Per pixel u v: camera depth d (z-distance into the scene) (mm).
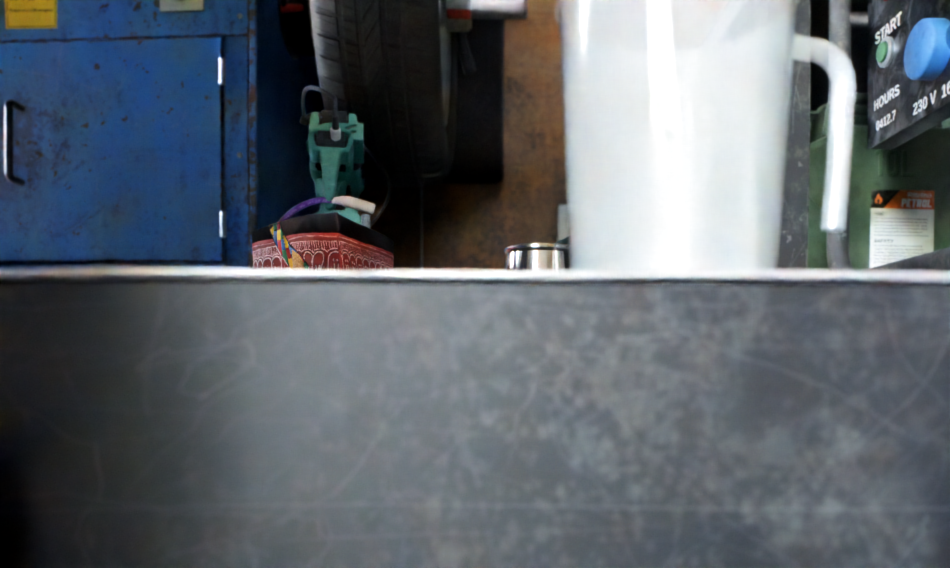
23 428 311
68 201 1241
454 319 304
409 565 310
